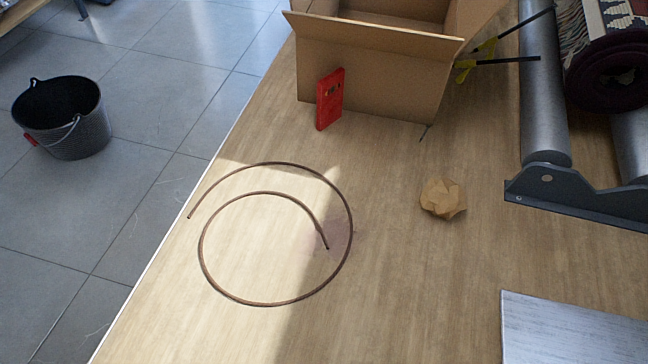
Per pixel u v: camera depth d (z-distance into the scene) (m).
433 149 0.664
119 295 1.385
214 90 2.048
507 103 0.739
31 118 1.703
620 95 0.603
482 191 0.614
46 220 1.558
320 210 0.585
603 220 0.583
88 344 1.285
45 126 1.774
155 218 1.577
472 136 0.685
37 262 1.451
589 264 0.543
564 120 0.603
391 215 0.583
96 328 1.316
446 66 0.603
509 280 0.526
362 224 0.573
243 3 2.566
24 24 2.360
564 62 0.626
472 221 0.581
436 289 0.516
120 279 1.420
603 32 0.555
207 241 0.550
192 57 2.210
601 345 0.408
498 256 0.547
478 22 0.564
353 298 0.506
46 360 1.253
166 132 1.860
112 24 2.384
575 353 0.402
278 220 0.573
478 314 0.498
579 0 0.651
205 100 2.000
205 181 0.612
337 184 0.615
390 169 0.636
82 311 1.348
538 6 0.796
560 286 0.523
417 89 0.646
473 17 0.591
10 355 1.259
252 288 0.510
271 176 0.621
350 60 0.636
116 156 1.764
